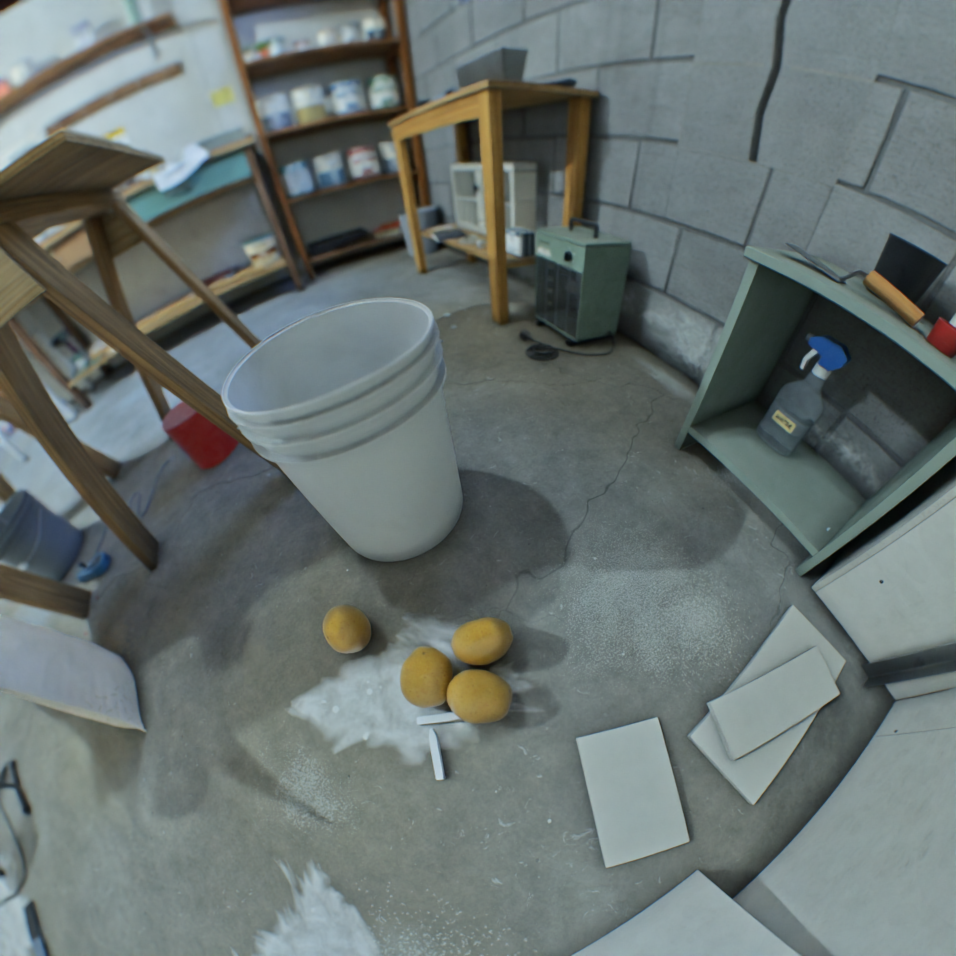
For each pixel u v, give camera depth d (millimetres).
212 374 1053
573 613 572
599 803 421
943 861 160
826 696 464
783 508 586
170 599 574
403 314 427
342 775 442
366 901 353
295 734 467
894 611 422
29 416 246
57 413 310
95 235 325
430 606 578
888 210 277
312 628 555
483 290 1257
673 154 506
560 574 607
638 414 822
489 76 431
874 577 441
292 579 601
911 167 200
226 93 612
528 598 585
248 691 495
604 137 593
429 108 590
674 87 373
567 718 492
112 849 315
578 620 567
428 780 446
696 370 877
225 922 301
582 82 491
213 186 799
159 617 553
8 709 391
